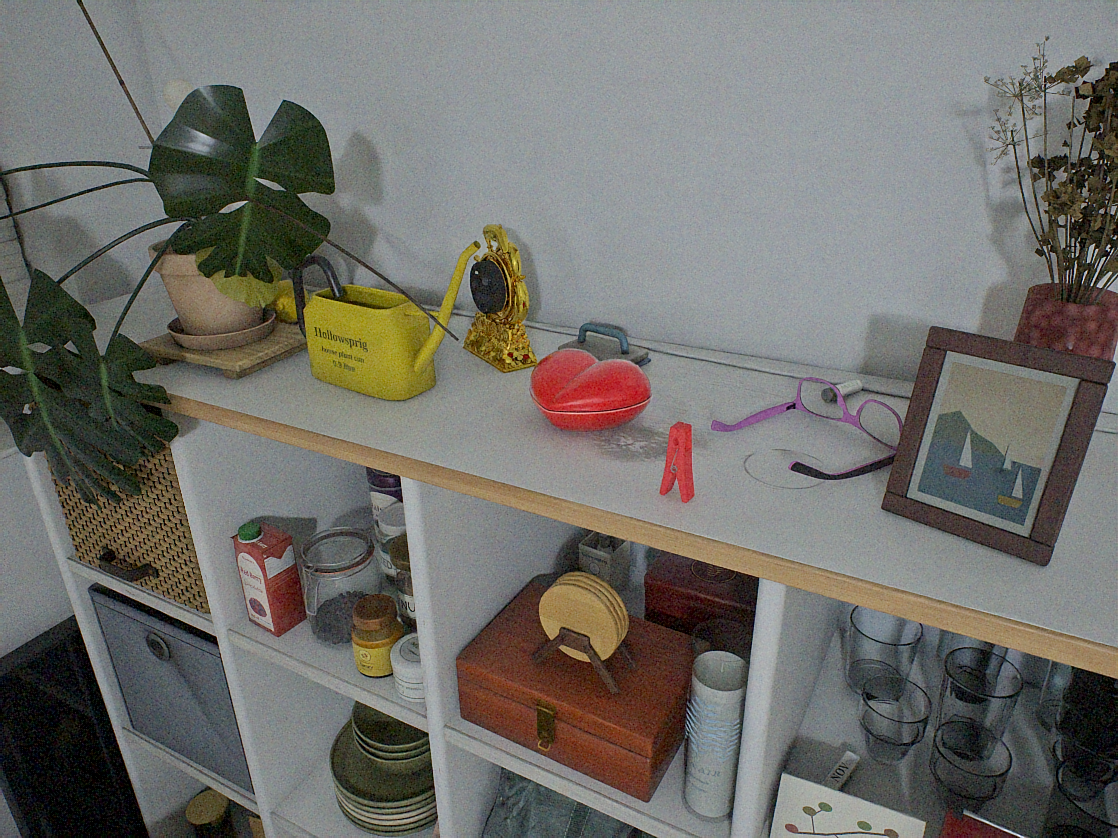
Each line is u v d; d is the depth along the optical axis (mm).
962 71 787
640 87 946
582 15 947
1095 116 629
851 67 832
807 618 781
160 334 1102
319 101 1184
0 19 1134
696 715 756
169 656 1217
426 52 1067
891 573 581
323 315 889
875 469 718
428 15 1045
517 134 1047
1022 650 533
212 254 859
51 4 1181
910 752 880
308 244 894
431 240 1181
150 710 1323
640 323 1064
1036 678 963
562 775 859
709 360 972
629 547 1135
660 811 817
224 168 813
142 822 1527
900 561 594
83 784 1398
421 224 1178
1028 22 748
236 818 1635
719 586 985
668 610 1008
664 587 994
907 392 880
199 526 1014
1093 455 740
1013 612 539
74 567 1242
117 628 1265
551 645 863
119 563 1178
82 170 1267
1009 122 784
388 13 1073
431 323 1127
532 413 845
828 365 962
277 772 1232
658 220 998
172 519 1056
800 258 931
